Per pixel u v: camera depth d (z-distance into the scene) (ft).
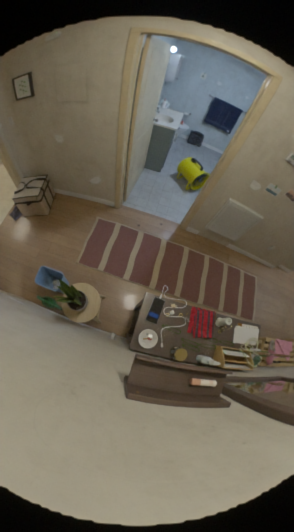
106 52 1.258
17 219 6.093
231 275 6.572
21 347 0.963
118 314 5.526
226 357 2.953
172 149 8.967
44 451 0.215
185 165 6.948
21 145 4.176
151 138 6.148
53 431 0.327
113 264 6.027
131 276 5.973
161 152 6.754
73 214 6.489
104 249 6.167
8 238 5.773
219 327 3.168
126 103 2.665
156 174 7.868
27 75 1.426
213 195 4.754
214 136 8.801
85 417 0.493
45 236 6.028
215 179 4.126
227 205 4.718
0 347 0.758
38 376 0.684
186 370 1.050
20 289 5.260
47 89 2.164
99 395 0.755
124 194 6.560
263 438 0.353
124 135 3.637
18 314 2.092
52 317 3.720
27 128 3.455
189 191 7.785
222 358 2.649
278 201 3.773
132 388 0.913
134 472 0.231
